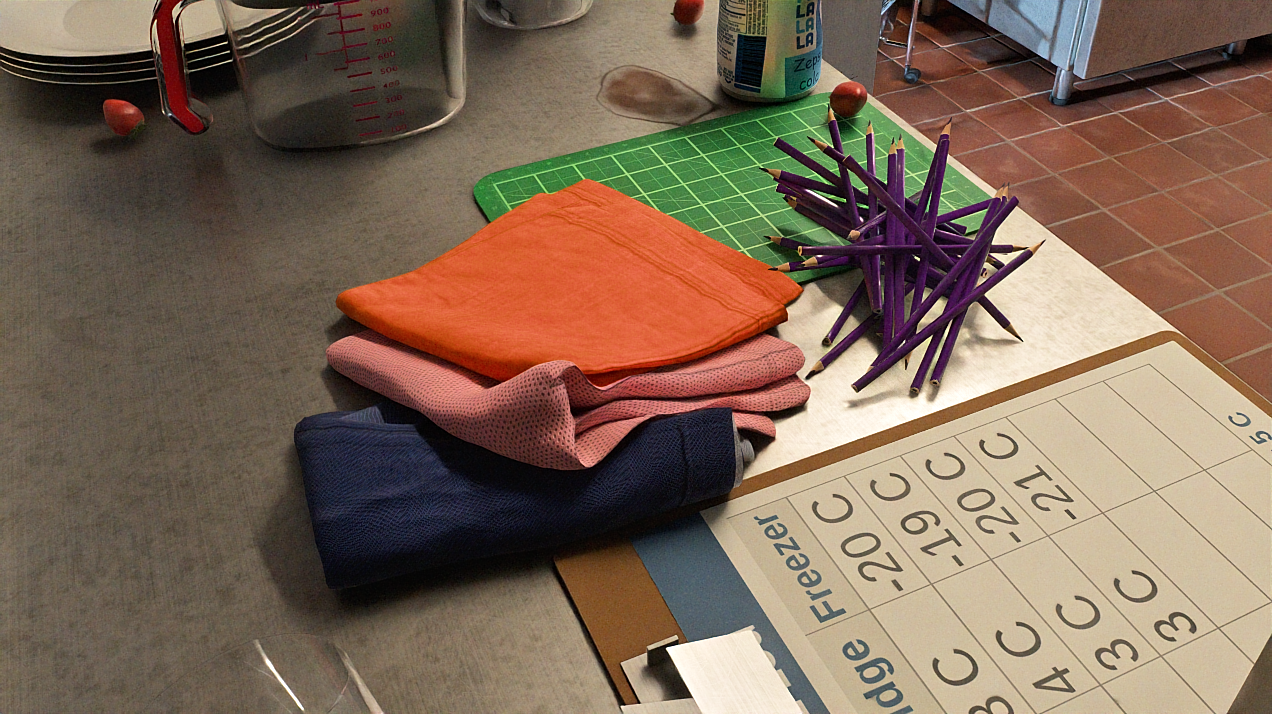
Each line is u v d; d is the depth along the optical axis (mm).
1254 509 456
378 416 493
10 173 708
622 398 471
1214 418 498
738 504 468
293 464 498
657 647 402
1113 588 428
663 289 559
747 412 506
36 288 609
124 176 700
